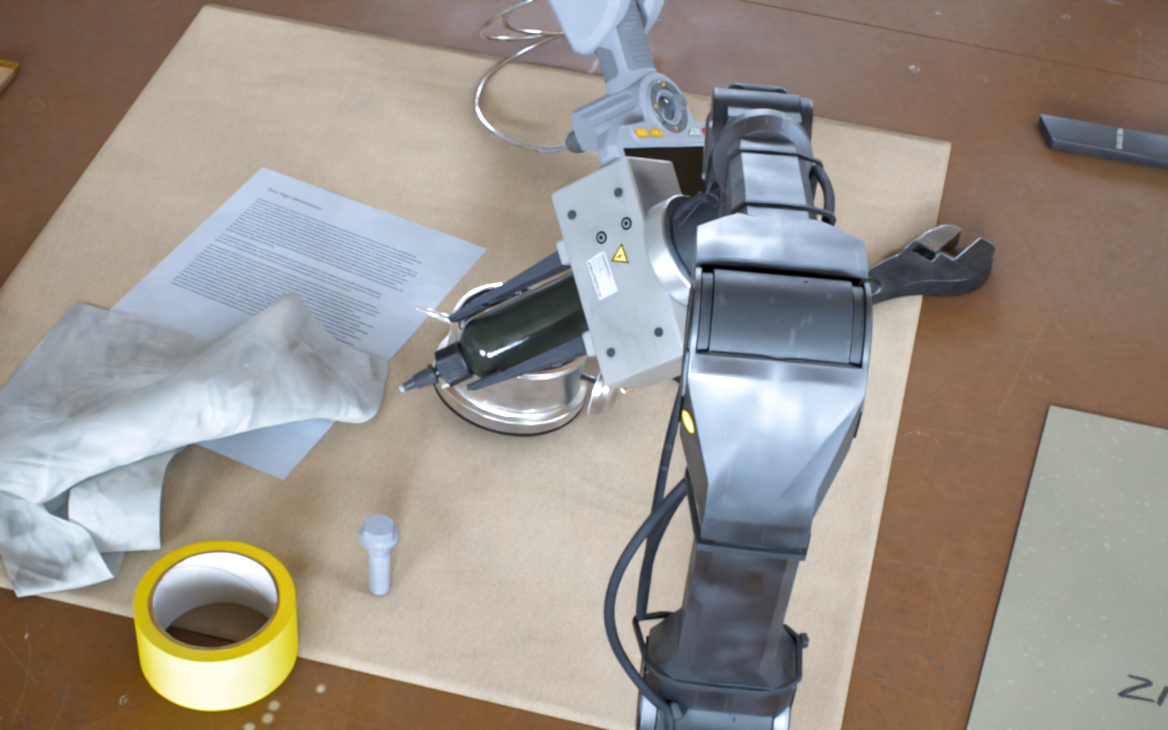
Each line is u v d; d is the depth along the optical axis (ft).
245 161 5.618
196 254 5.312
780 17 6.308
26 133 5.665
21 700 4.230
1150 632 4.522
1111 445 4.959
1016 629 4.508
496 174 5.635
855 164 5.758
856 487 4.812
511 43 6.123
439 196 5.549
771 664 3.584
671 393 5.018
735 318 3.067
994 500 4.811
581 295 4.311
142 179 5.534
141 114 5.753
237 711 4.239
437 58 6.037
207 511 4.645
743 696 3.651
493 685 4.320
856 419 3.104
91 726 4.191
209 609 4.432
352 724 4.230
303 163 5.625
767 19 6.296
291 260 5.314
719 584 3.334
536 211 5.523
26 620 4.387
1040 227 5.596
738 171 3.591
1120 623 4.537
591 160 5.706
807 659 4.418
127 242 5.334
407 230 5.431
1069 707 4.354
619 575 3.435
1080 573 4.642
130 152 5.620
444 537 4.625
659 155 5.218
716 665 3.563
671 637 3.633
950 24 6.331
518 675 4.343
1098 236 5.580
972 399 5.066
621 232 4.248
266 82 5.900
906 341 5.209
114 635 4.370
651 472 4.813
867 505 4.771
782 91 4.174
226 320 5.128
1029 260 5.486
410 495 4.716
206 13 6.148
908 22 6.326
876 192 5.667
